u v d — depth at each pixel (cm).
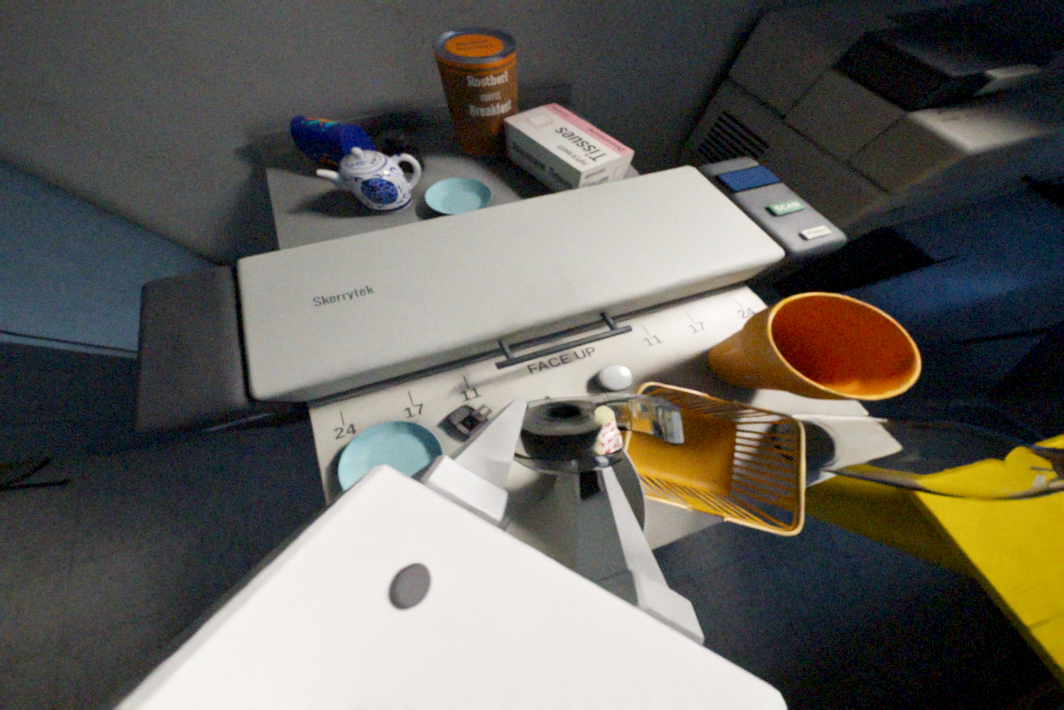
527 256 33.9
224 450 114.0
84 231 51.8
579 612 5.2
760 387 31.2
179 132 49.0
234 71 44.0
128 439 92.4
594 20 51.3
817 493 52.8
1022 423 96.2
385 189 42.9
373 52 46.6
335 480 31.2
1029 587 27.0
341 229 46.2
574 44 53.9
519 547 5.6
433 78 52.4
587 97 64.3
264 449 114.4
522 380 36.2
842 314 28.7
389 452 32.1
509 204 37.5
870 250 110.0
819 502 52.3
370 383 33.5
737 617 95.5
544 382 36.1
